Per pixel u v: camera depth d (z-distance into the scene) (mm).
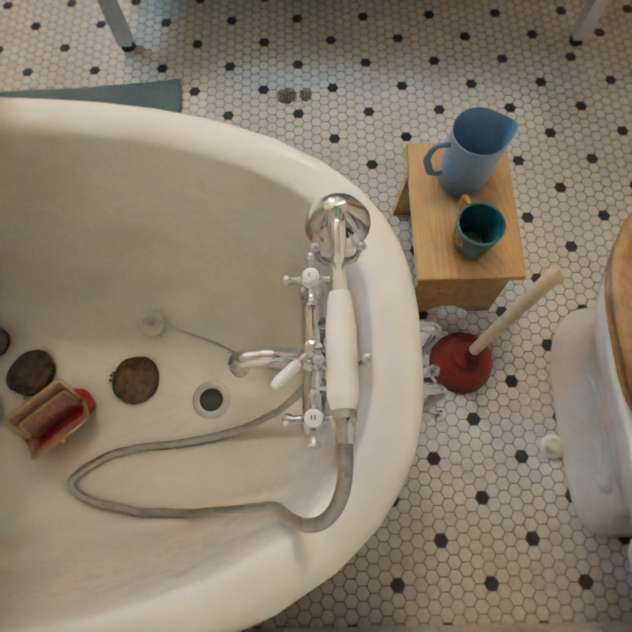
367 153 1395
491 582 1079
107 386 1023
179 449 985
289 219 745
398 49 1498
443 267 1022
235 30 1529
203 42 1517
